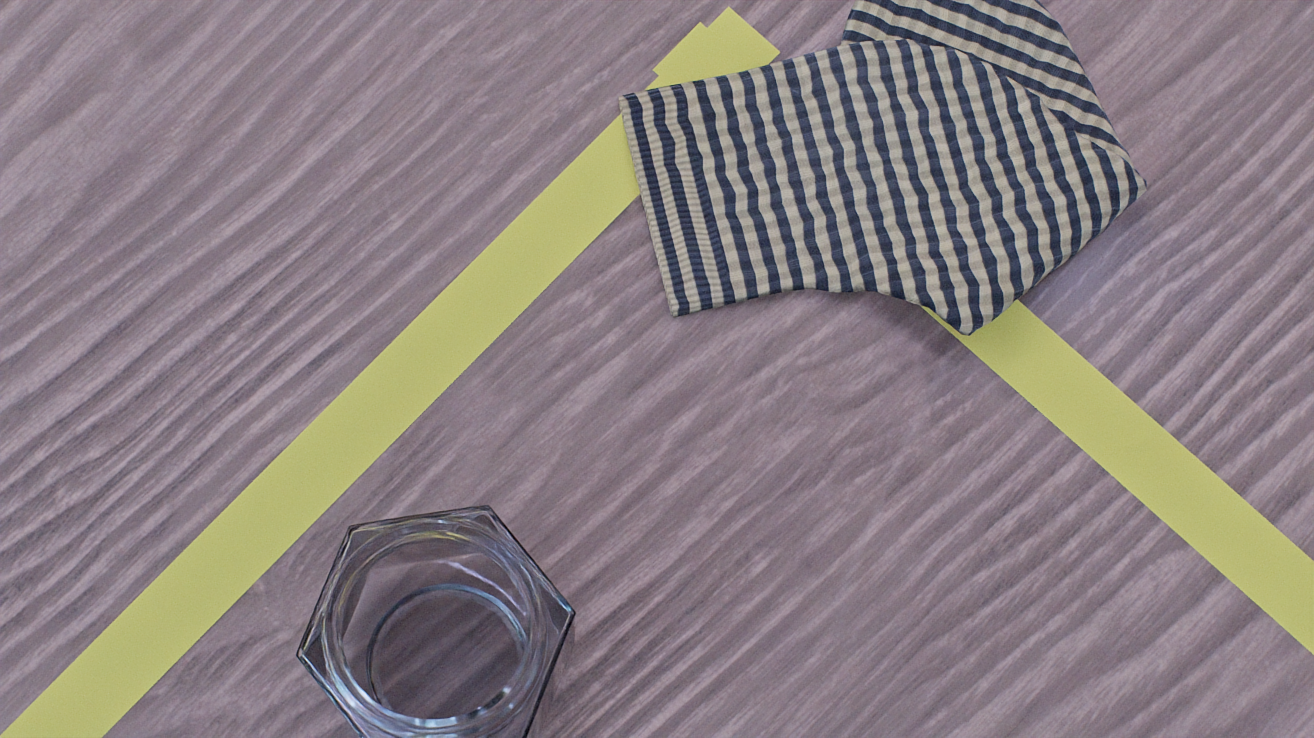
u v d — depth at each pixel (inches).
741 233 32.11
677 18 32.94
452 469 31.49
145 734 30.61
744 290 31.96
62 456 31.34
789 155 32.36
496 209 32.26
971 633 31.27
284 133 32.39
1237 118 32.93
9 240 31.93
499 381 31.76
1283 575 31.57
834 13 33.04
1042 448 31.83
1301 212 32.67
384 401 31.63
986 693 31.11
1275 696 31.23
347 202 32.21
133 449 31.39
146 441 31.42
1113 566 31.53
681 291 31.94
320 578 31.12
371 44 32.70
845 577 31.37
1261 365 32.19
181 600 30.98
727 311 32.08
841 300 32.17
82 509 31.20
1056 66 32.81
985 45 32.84
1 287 31.79
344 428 31.54
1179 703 31.17
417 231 32.16
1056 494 31.71
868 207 32.20
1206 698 31.20
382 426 31.56
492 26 32.82
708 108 32.49
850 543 31.47
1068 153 32.04
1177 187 32.68
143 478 31.31
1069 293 32.30
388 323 31.88
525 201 32.30
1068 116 32.67
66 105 32.36
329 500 31.33
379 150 32.38
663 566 31.31
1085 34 33.11
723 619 31.19
